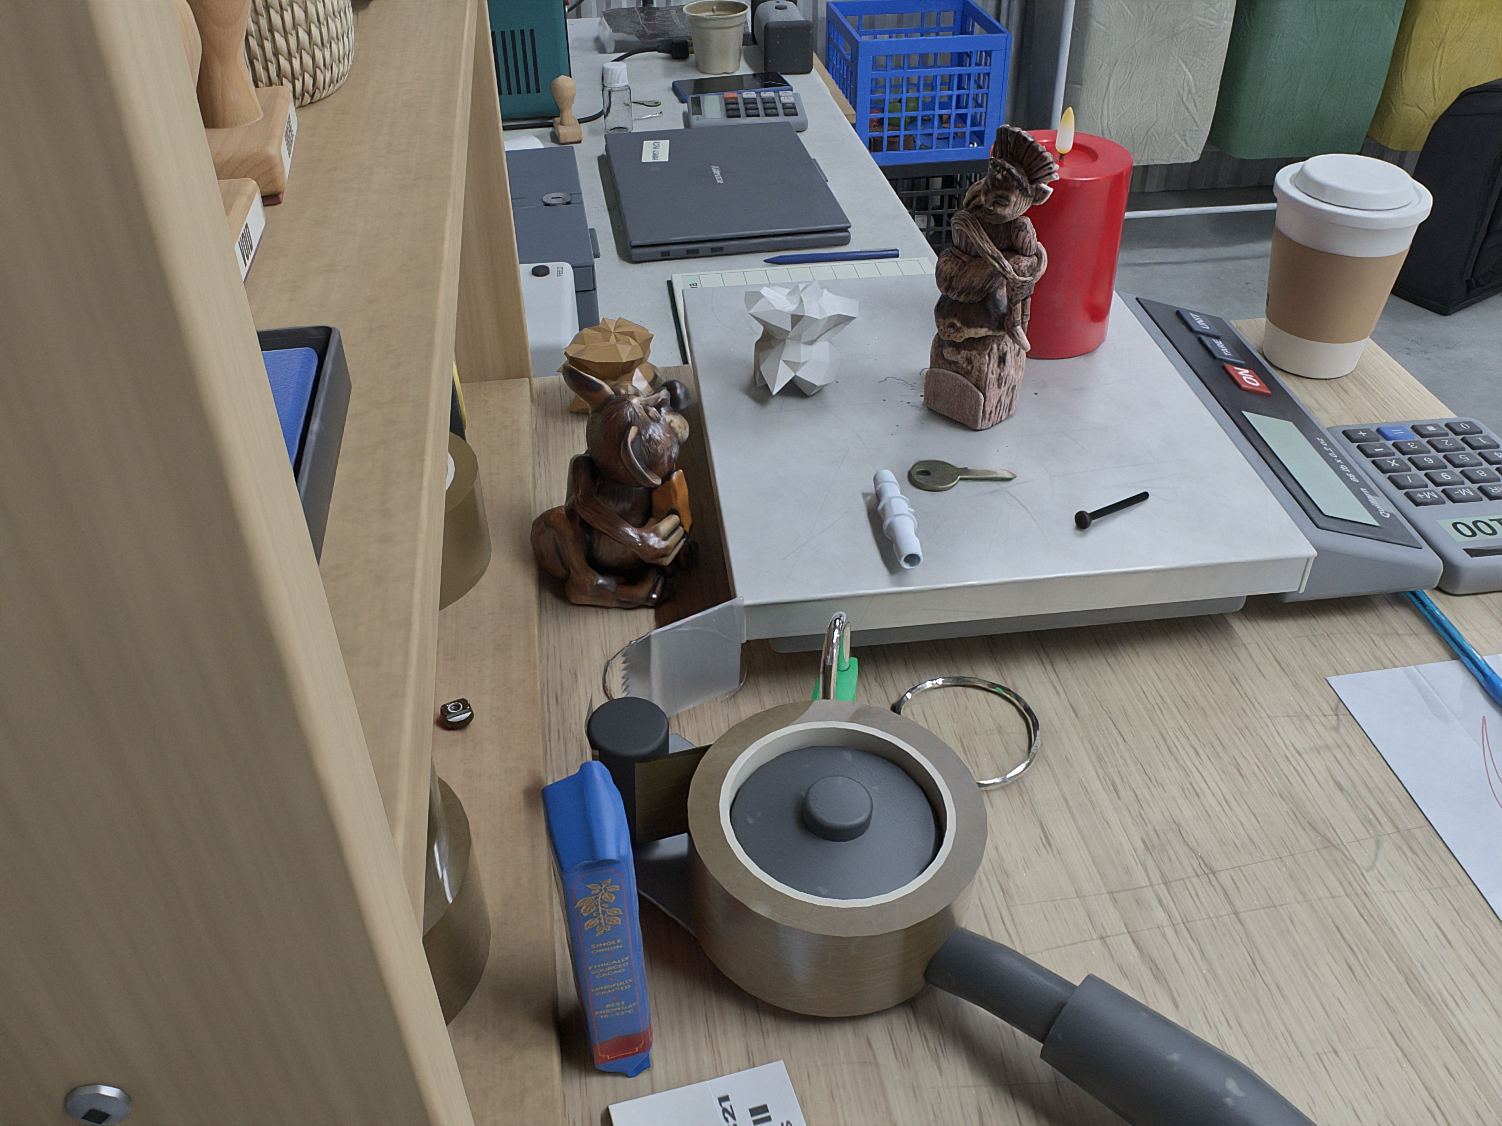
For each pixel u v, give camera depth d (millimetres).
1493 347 2724
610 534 593
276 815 132
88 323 98
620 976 400
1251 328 857
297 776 129
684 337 1171
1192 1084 384
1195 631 612
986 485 602
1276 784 534
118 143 90
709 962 468
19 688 117
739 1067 435
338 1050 158
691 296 762
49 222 93
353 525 239
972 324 610
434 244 340
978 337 617
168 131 96
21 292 96
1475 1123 413
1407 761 542
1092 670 591
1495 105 2592
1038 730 555
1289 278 772
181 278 98
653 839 492
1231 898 488
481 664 571
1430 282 2824
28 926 136
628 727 470
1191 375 701
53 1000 144
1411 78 2894
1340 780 535
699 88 1745
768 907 416
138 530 110
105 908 137
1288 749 550
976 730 561
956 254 605
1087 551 561
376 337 298
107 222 94
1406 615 619
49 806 127
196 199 102
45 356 99
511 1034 425
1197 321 764
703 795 450
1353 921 478
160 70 95
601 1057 425
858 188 1480
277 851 135
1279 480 622
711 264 1319
